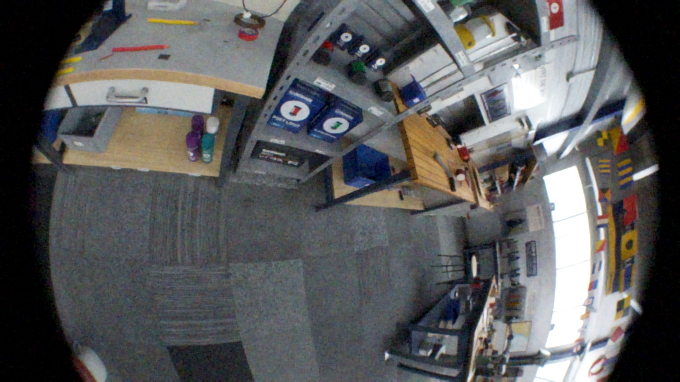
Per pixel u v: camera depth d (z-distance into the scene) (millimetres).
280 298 1026
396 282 1800
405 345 1674
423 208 2158
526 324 2287
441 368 993
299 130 784
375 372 1303
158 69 166
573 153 1777
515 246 2874
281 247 1130
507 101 932
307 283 1179
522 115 1061
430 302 2216
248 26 321
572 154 1806
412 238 2197
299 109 655
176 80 217
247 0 296
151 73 162
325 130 827
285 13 399
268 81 762
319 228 1360
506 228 3283
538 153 1459
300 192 1327
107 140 327
